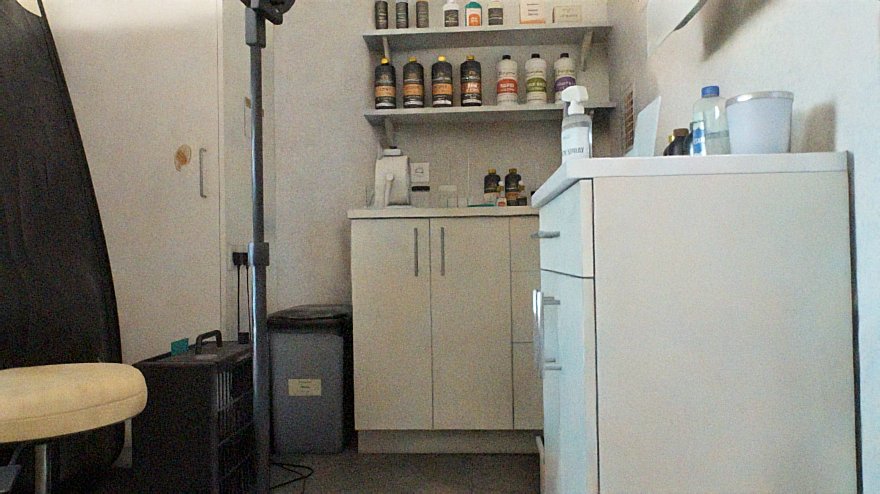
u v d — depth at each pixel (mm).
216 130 2165
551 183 1170
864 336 913
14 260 1651
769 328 952
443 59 2572
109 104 2188
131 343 2172
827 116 1022
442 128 2692
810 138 1075
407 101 2553
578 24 2465
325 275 2712
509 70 2539
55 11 2204
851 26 930
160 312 2167
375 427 2217
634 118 2236
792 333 950
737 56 1364
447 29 2495
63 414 1068
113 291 2111
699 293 959
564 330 1177
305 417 2274
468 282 2205
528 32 2518
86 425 1094
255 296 1189
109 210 2183
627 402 963
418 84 2552
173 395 1480
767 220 954
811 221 950
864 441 918
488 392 2196
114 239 2180
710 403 955
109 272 2106
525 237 2196
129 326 2173
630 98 2282
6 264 1614
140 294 2172
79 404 1088
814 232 950
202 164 2134
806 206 951
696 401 957
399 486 1948
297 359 2272
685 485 956
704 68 1559
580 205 974
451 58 2694
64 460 1775
